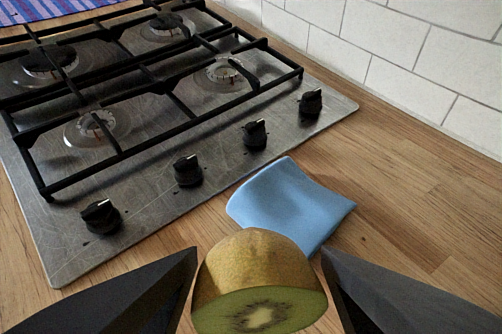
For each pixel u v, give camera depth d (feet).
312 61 2.217
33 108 1.911
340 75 2.093
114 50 2.330
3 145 1.715
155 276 0.336
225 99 1.937
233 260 0.380
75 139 1.721
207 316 0.401
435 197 1.456
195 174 1.469
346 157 1.626
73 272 1.251
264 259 0.374
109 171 1.580
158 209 1.425
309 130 1.737
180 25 2.284
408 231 1.348
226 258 0.390
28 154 1.566
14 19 2.639
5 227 1.416
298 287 0.363
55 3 2.847
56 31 2.397
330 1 1.918
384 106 1.879
